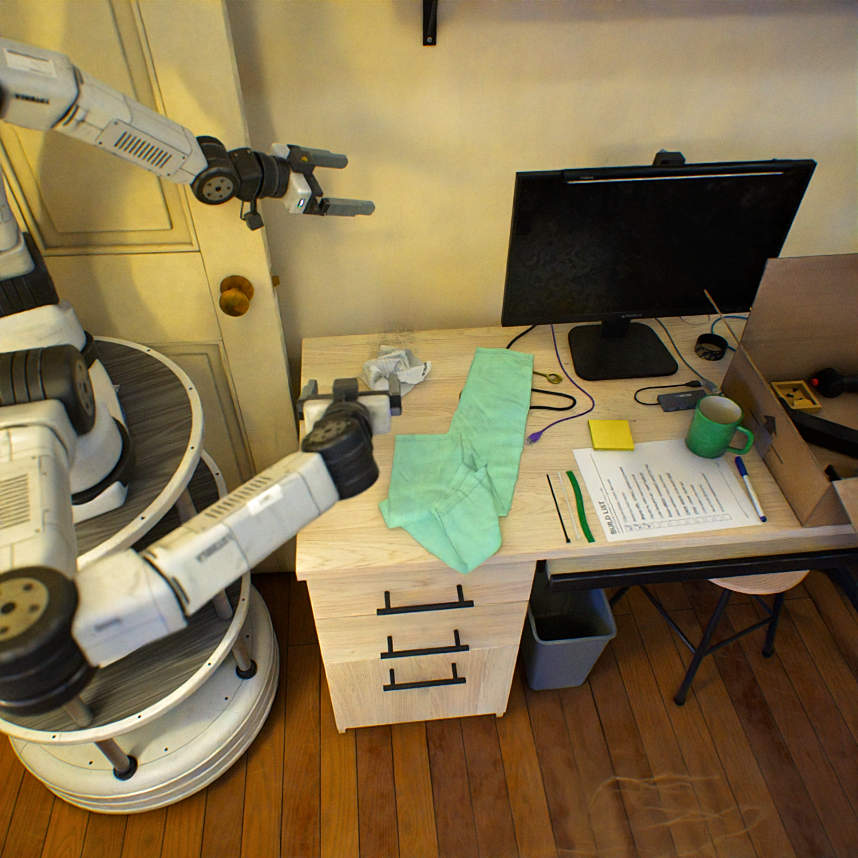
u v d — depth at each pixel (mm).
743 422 1378
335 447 767
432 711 1615
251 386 1502
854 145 1474
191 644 1377
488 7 1219
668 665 1822
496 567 1218
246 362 1455
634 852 1521
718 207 1293
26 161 1145
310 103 1301
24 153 1131
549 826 1556
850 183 1537
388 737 1690
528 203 1248
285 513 732
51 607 609
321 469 762
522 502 1252
